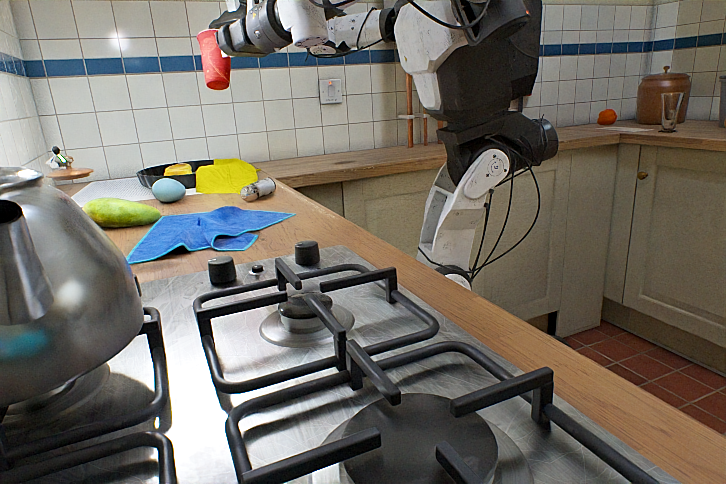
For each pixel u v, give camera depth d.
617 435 0.335
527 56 1.103
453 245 1.279
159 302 0.587
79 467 0.328
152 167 1.492
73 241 0.364
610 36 2.302
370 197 1.614
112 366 0.451
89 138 1.535
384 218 1.658
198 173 1.305
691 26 2.222
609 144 2.009
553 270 2.064
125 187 1.419
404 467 0.277
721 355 1.860
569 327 2.206
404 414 0.321
